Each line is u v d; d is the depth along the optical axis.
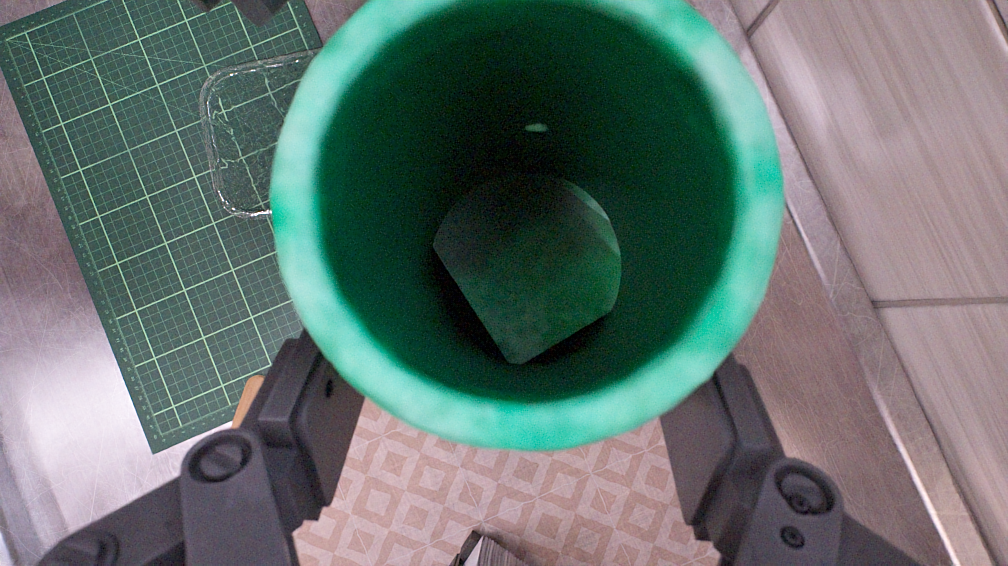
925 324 0.249
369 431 0.525
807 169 0.278
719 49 0.080
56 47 0.544
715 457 0.100
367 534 0.519
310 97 0.080
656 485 0.521
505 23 0.090
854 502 0.340
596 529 0.519
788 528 0.084
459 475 0.522
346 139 0.087
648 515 0.520
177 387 0.526
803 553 0.081
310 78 0.080
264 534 0.079
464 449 0.524
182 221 0.535
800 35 0.250
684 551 0.519
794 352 0.334
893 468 0.282
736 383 0.105
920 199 0.223
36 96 0.542
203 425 0.524
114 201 0.536
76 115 0.541
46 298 0.533
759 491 0.090
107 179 0.537
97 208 0.535
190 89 0.542
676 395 0.076
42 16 0.546
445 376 0.084
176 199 0.536
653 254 0.128
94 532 0.083
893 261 0.252
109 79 0.543
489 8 0.085
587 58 0.098
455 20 0.086
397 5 0.081
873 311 0.273
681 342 0.078
